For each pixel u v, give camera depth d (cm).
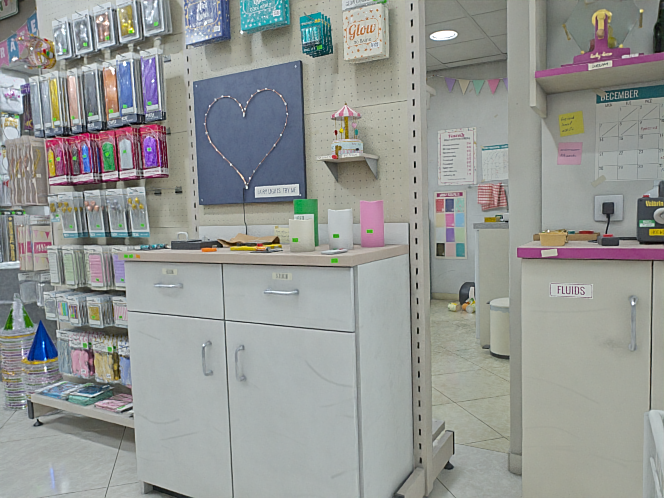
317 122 187.6
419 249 172.7
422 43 169.8
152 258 175.1
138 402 186.8
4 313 329.8
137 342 184.4
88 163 230.7
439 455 192.0
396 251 164.8
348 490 146.4
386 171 182.6
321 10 183.2
